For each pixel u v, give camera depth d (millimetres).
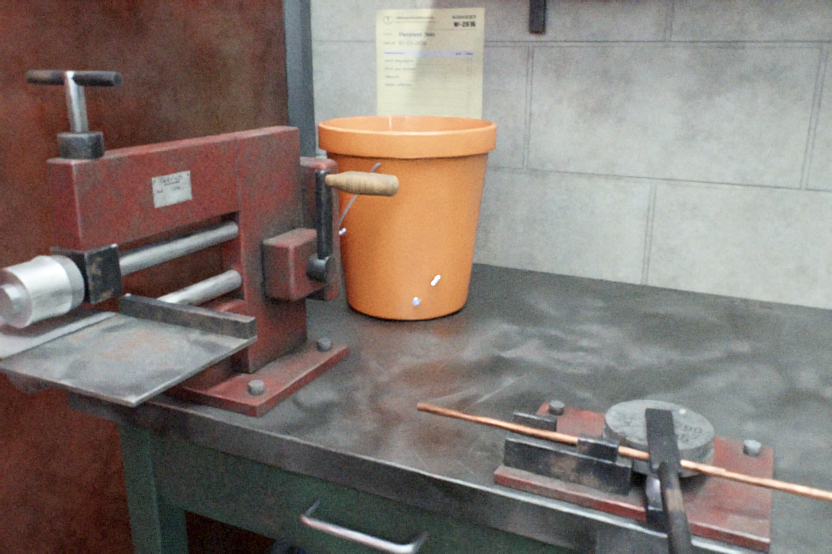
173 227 729
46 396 1323
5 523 1230
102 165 642
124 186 667
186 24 1555
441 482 698
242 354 872
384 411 822
